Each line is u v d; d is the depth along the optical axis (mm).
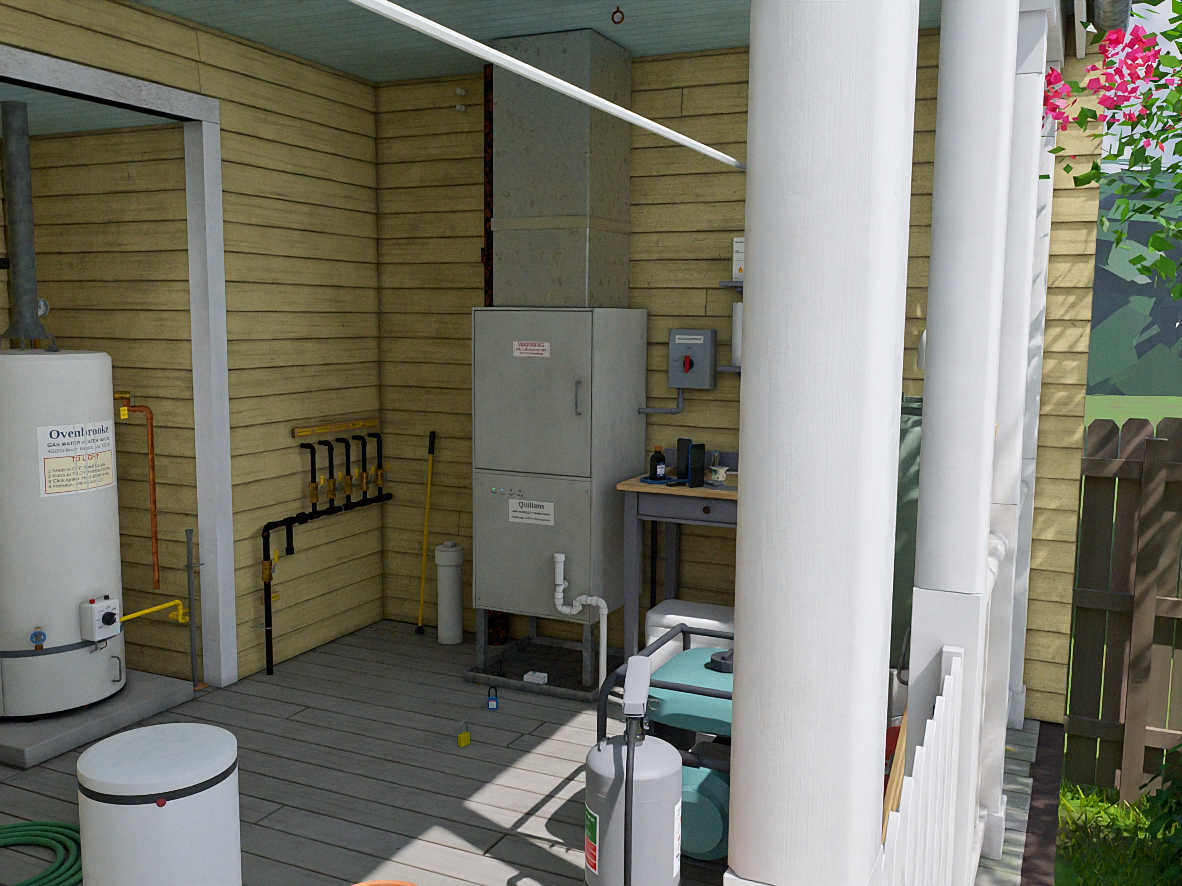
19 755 3461
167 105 3805
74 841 2996
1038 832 3124
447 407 4925
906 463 3467
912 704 1977
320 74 4558
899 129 846
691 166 4313
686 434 4452
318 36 4089
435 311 4895
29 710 3658
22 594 3608
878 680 916
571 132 3995
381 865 2883
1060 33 3296
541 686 4187
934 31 3874
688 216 4344
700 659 2919
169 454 4214
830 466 863
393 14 448
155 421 4229
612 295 4246
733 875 941
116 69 3608
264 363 4344
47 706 3678
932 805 1595
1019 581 3840
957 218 1854
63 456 3628
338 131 4690
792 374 868
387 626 5082
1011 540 2850
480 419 4223
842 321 847
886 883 1203
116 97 3607
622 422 4265
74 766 3487
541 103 4034
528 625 4874
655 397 4496
